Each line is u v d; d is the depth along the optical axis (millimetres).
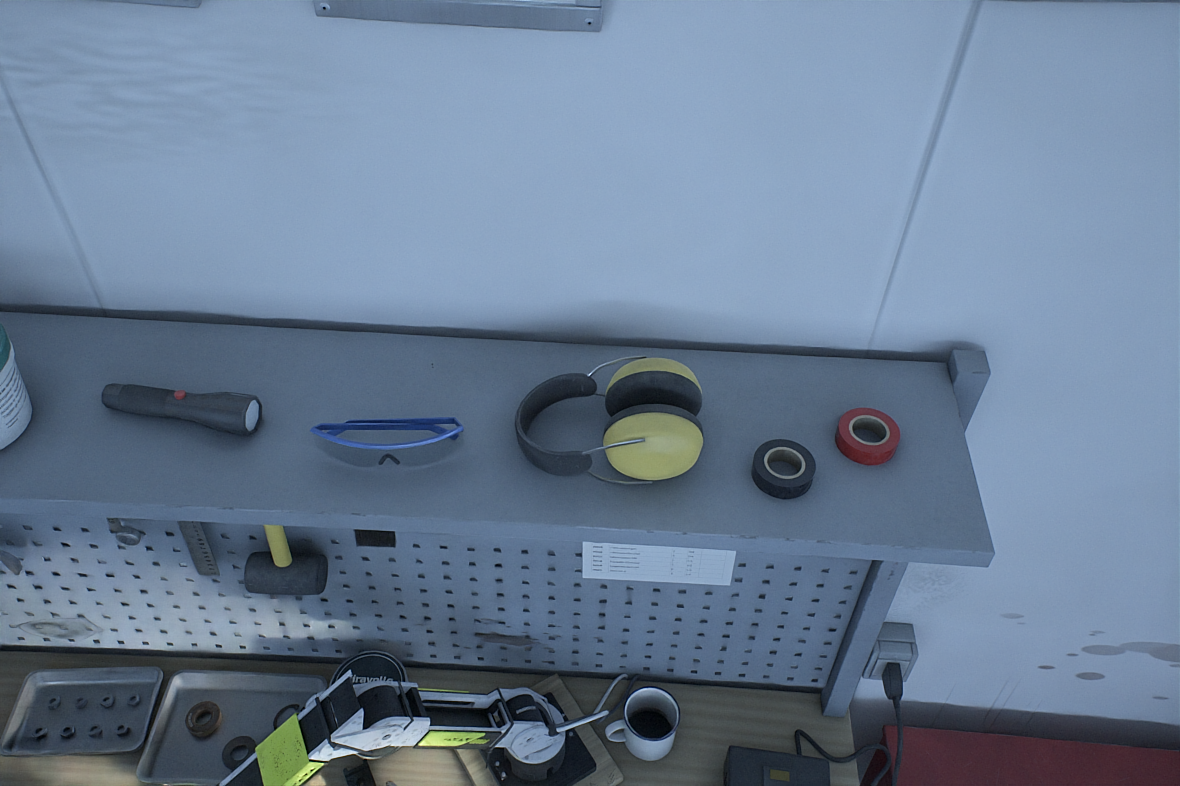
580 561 1508
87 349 1193
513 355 1200
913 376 1189
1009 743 1745
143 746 1707
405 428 1090
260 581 1464
